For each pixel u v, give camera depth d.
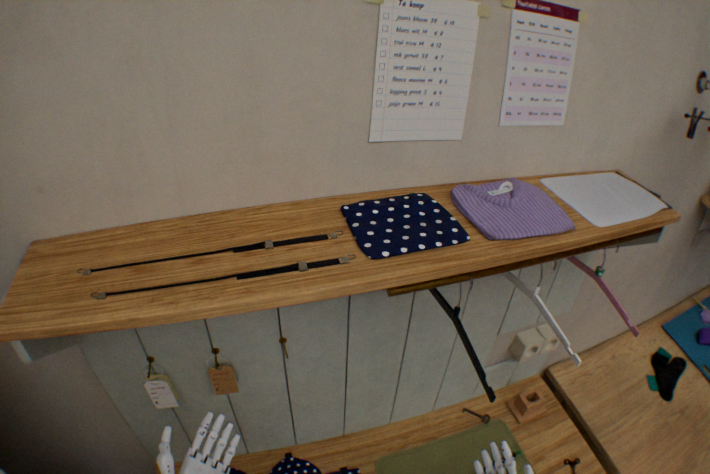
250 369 0.730
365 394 0.878
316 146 0.548
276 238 0.505
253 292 0.424
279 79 0.483
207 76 0.454
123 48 0.400
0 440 0.690
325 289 0.435
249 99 0.486
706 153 0.849
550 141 0.656
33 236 0.482
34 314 0.369
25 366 0.597
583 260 0.857
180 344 0.650
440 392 0.973
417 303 0.754
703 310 1.246
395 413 0.968
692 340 1.145
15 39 0.337
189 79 0.449
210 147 0.505
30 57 0.359
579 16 0.529
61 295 0.399
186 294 0.416
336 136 0.548
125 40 0.396
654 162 0.783
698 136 0.795
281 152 0.538
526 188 0.615
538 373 1.115
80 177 0.466
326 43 0.473
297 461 0.882
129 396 0.688
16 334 0.348
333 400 0.858
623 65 0.607
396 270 0.460
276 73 0.478
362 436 0.963
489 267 0.492
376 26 0.476
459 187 0.608
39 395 0.645
